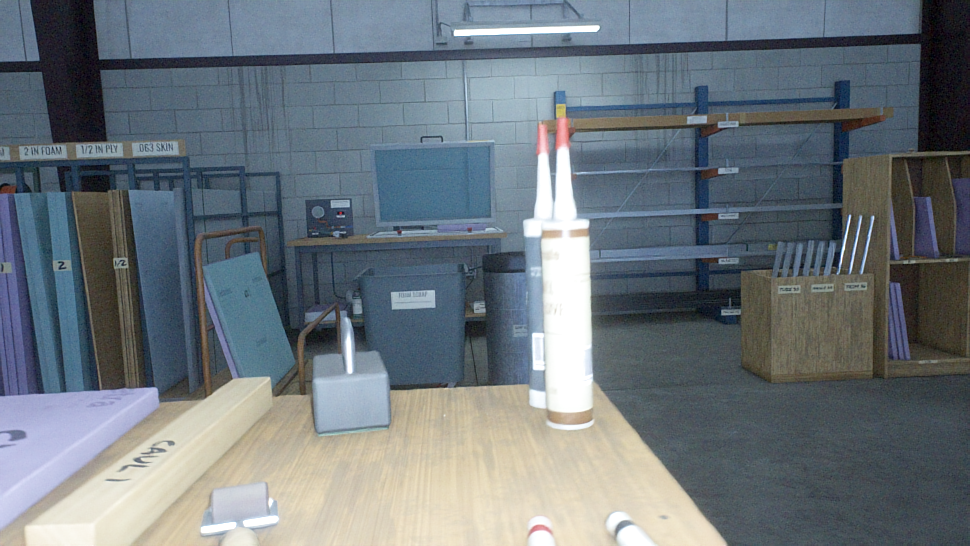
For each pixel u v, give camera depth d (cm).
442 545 51.7
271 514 53.6
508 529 53.8
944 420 353.9
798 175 689.3
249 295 389.7
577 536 52.3
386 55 661.7
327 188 672.2
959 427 343.2
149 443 65.0
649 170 625.7
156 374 437.8
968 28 621.9
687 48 672.4
